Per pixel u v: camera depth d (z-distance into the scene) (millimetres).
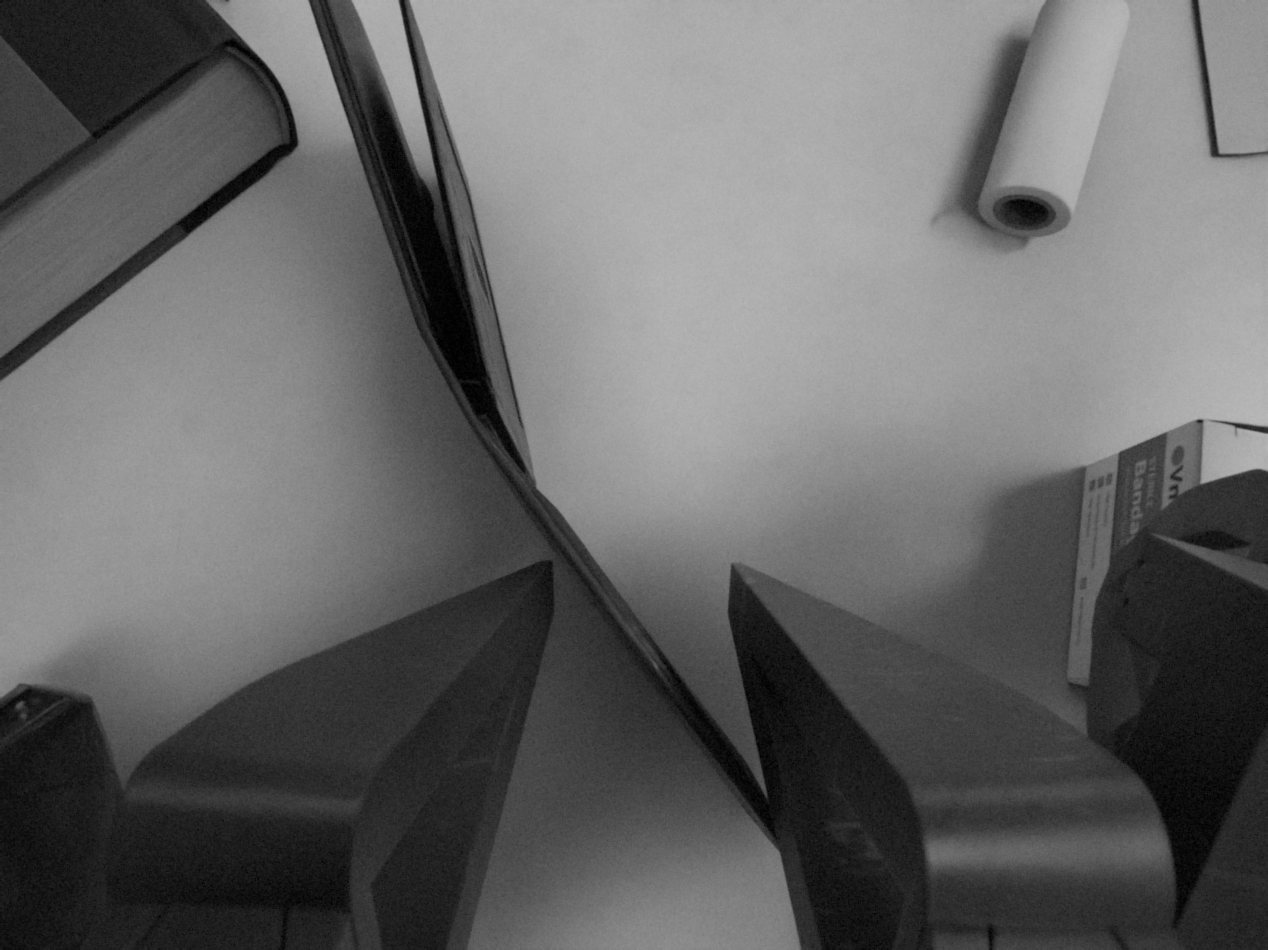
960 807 69
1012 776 72
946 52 228
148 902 69
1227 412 208
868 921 99
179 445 204
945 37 229
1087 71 204
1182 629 80
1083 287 215
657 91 225
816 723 96
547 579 139
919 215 218
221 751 73
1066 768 72
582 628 196
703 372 209
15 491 201
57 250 192
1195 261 217
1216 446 163
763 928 183
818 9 231
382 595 197
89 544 199
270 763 72
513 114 223
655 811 188
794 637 106
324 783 70
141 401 206
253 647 194
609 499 202
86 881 153
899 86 226
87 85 175
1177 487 167
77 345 209
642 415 207
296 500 201
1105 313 213
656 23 229
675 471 204
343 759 73
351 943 69
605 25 229
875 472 204
